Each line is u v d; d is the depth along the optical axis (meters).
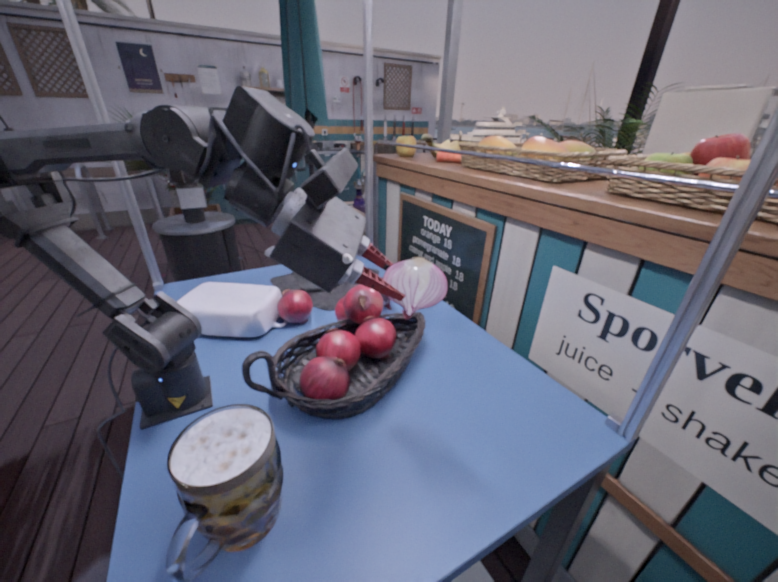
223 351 0.667
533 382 0.604
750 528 0.483
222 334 0.693
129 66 3.726
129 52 3.680
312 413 0.512
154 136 0.322
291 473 0.440
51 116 3.611
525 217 0.711
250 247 3.684
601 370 0.637
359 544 0.368
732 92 0.747
